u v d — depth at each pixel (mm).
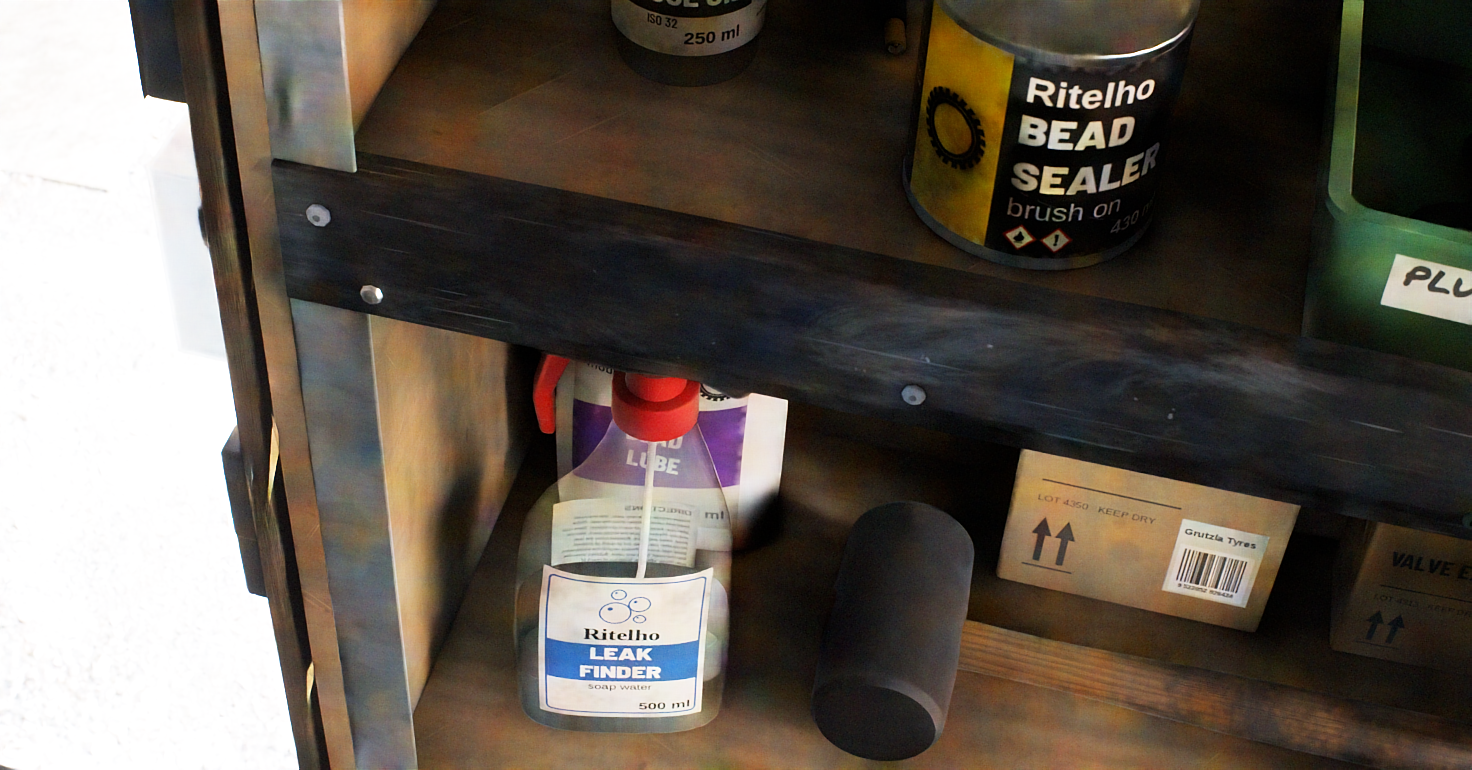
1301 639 1000
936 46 654
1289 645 997
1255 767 945
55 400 2675
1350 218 592
